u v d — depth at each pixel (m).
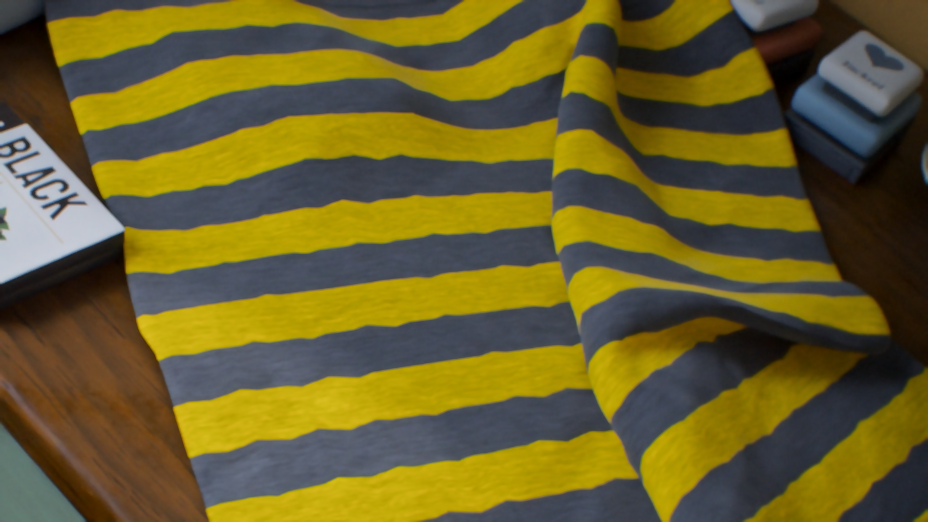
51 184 0.570
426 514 0.503
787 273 0.623
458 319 0.569
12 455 0.576
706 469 0.509
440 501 0.508
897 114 0.689
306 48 0.649
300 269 0.574
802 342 0.574
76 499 0.512
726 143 0.687
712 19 0.708
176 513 0.496
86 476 0.501
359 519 0.499
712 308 0.552
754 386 0.567
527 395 0.548
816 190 0.682
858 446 0.559
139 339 0.546
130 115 0.623
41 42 0.659
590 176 0.615
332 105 0.623
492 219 0.613
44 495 0.569
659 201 0.639
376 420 0.529
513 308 0.579
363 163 0.613
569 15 0.681
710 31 0.711
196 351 0.537
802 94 0.688
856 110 0.680
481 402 0.542
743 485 0.512
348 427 0.524
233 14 0.659
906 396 0.587
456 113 0.660
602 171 0.619
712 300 0.552
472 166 0.636
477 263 0.593
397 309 0.568
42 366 0.530
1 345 0.533
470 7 0.707
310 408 0.527
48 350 0.535
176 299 0.555
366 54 0.658
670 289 0.552
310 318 0.557
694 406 0.531
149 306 0.551
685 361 0.551
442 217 0.609
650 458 0.516
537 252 0.604
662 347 0.555
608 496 0.521
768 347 0.592
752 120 0.696
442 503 0.508
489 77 0.680
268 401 0.526
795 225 0.653
